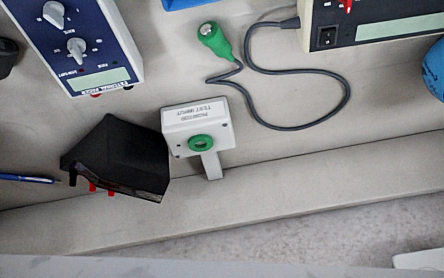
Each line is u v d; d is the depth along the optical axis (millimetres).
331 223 829
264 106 763
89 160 725
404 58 717
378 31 596
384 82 753
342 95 765
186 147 743
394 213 824
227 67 686
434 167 834
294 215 833
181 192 872
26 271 55
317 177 852
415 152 853
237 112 766
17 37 603
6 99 684
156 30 620
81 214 876
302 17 581
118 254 851
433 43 700
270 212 831
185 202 861
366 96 774
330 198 829
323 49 609
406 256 746
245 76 705
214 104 722
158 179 733
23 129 737
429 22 595
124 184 707
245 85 720
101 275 55
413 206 826
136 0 581
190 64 673
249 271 58
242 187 861
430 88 696
